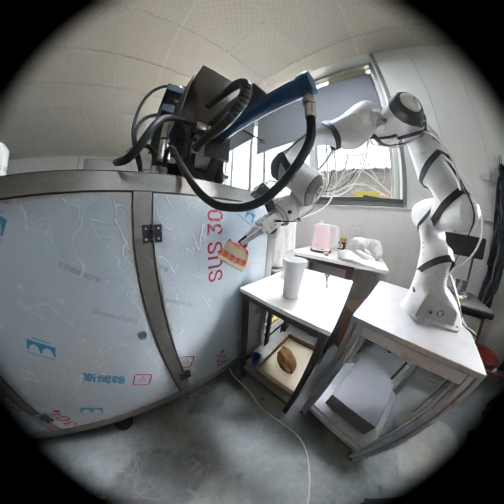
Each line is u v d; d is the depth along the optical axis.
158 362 0.354
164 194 0.324
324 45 0.476
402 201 0.680
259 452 0.249
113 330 0.255
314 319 0.365
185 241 0.392
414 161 0.219
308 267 1.323
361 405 0.279
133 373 0.285
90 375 0.179
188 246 0.402
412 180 0.598
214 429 0.350
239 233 0.537
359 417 0.236
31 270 0.099
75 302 0.184
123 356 0.268
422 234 0.254
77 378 0.144
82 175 0.169
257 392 0.581
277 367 0.645
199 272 0.441
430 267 0.216
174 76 0.919
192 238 0.407
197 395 0.527
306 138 0.204
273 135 1.562
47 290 0.130
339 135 0.272
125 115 1.335
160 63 0.669
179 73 0.890
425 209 0.235
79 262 0.194
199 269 0.440
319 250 0.973
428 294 0.208
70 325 0.167
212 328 0.513
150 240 0.315
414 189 0.601
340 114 0.920
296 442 0.280
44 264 0.126
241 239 0.425
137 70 0.645
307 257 0.983
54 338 0.125
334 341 0.930
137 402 0.275
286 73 0.962
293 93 0.194
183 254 0.394
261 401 0.523
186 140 0.460
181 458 0.179
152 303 0.340
